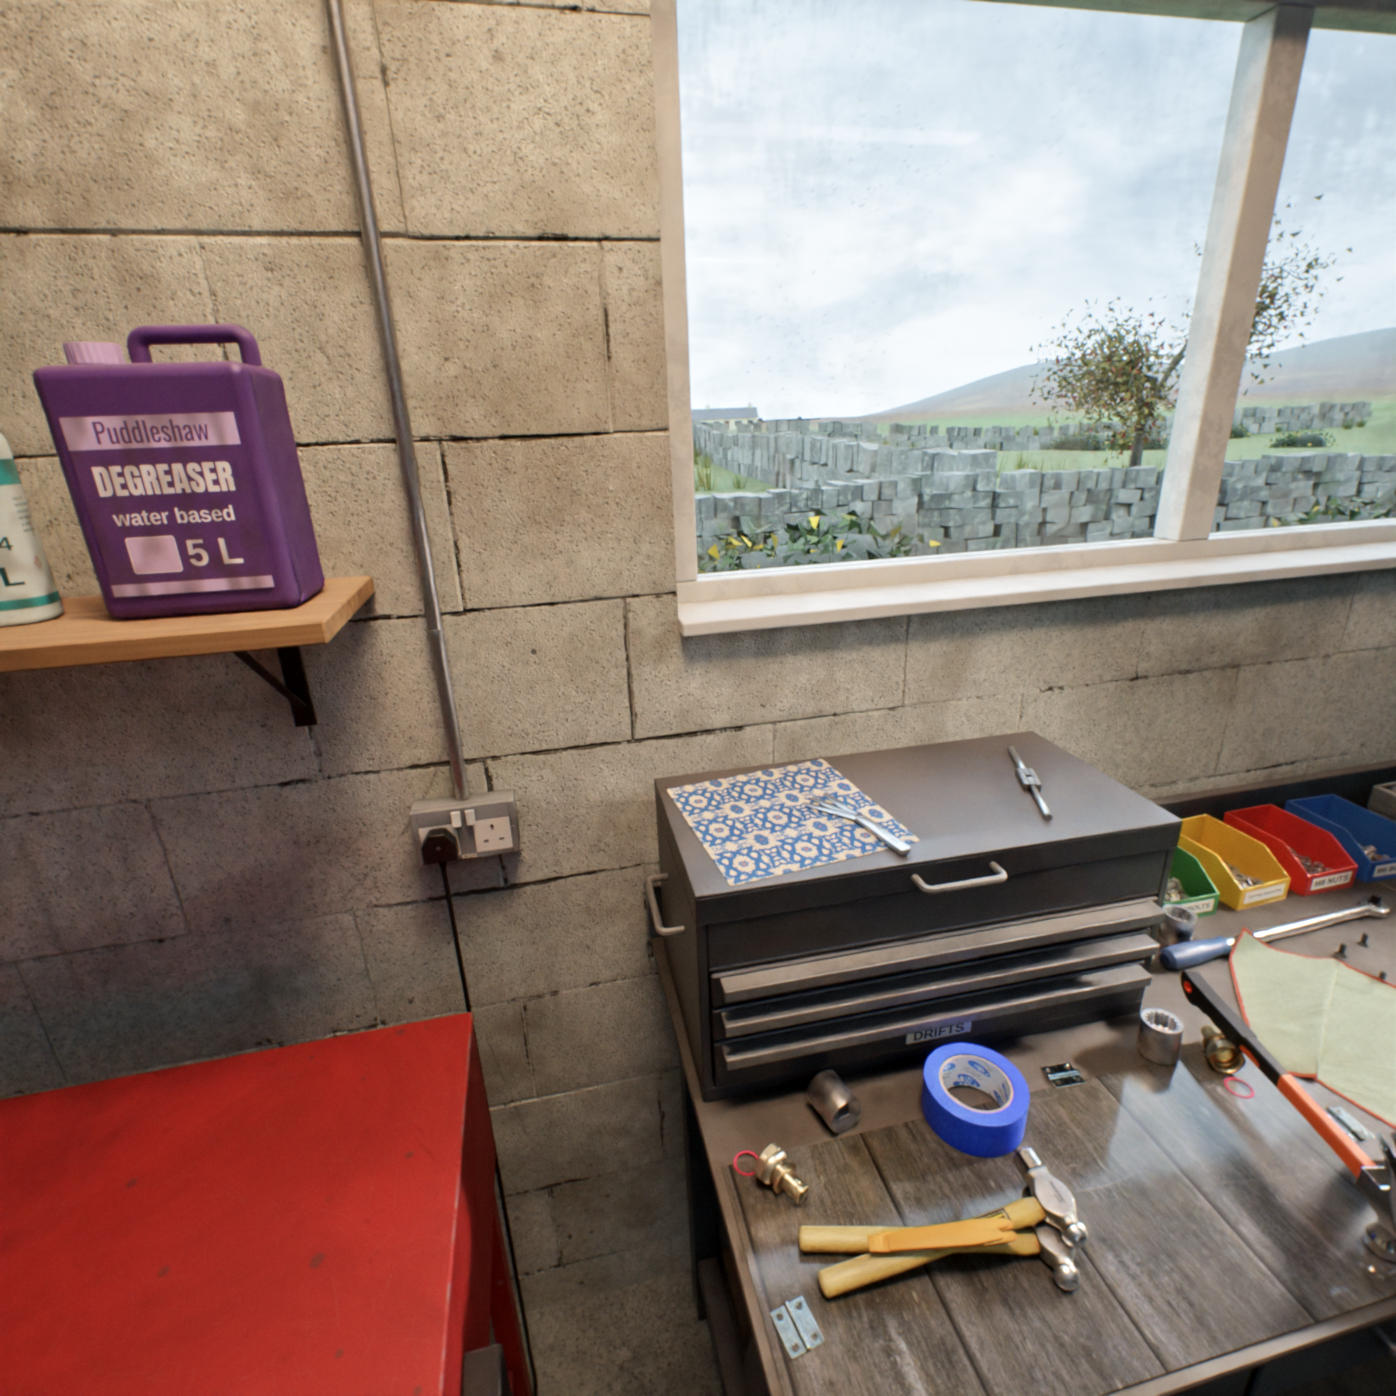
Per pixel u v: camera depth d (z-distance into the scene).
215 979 1.108
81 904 1.027
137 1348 0.683
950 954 0.867
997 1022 0.956
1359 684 1.428
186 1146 0.879
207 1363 0.670
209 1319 0.703
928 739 1.249
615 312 0.931
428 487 0.948
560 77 0.838
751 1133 0.863
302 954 1.126
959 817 0.935
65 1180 0.843
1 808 0.963
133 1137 0.893
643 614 1.067
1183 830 1.353
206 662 0.960
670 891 1.017
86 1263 0.756
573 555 1.018
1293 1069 0.912
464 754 1.078
